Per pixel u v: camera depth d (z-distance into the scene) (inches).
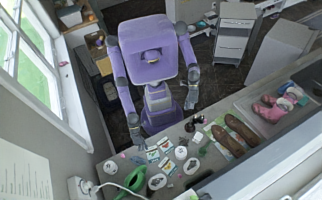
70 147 38.41
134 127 40.69
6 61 38.82
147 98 72.31
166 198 40.18
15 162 20.56
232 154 43.93
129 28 48.13
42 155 26.82
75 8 89.20
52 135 32.94
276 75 58.06
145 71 53.11
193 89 40.96
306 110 49.46
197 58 118.61
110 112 99.20
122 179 43.73
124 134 90.59
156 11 162.94
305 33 72.64
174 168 43.88
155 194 40.92
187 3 116.20
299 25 76.29
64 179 29.78
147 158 46.26
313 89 66.24
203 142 47.19
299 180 32.17
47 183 24.65
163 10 162.69
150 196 40.78
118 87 45.71
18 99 27.36
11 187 18.24
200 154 43.48
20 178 20.14
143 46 45.58
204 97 98.96
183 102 98.48
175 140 48.41
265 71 85.08
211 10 129.98
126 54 46.52
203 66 113.52
